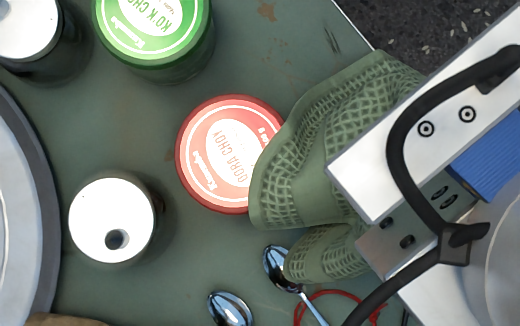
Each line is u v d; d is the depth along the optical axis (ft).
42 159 2.553
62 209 2.618
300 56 2.636
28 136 2.562
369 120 2.119
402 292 1.083
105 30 2.224
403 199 0.971
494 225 0.944
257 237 2.617
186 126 2.218
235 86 2.633
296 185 2.138
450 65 0.970
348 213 2.236
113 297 2.609
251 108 2.218
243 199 2.209
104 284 2.611
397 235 1.179
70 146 2.625
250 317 2.578
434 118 0.969
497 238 0.926
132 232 2.258
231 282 2.612
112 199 2.261
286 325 2.607
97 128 2.627
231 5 2.642
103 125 2.628
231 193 2.210
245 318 2.591
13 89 2.631
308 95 2.403
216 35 2.638
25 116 2.555
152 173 2.623
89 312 2.607
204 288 2.611
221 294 2.588
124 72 2.634
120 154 2.625
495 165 0.982
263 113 2.217
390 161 0.929
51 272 2.549
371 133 0.973
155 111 2.630
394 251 1.133
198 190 2.210
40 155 2.554
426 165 0.968
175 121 2.629
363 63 2.595
